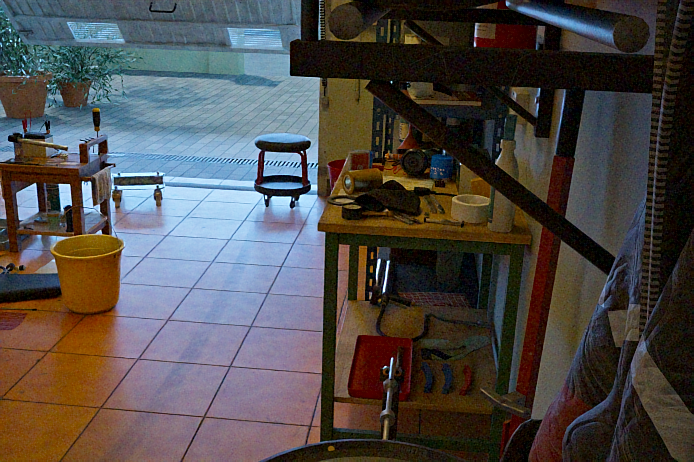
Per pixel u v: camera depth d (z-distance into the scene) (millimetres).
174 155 5831
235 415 2440
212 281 3488
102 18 5659
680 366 417
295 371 2726
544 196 1725
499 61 655
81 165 3631
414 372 2228
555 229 704
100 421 2379
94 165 3747
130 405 2473
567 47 1554
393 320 2561
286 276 3576
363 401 2082
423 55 660
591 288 1219
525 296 1915
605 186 1169
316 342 2945
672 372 420
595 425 509
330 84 4678
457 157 693
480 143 3549
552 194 1240
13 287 3218
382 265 3307
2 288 3205
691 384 414
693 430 416
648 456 436
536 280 1283
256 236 4103
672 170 412
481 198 1989
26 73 6926
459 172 2167
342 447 1416
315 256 3842
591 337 560
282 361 2791
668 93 390
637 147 1009
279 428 2379
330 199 2066
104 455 2213
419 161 2319
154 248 3873
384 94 680
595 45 1297
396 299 2660
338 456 1400
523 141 2133
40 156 3764
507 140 1817
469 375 2184
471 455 2277
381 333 2437
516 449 751
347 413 2474
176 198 4733
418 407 2071
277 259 3784
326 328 1988
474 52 655
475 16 1637
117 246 3213
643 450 439
